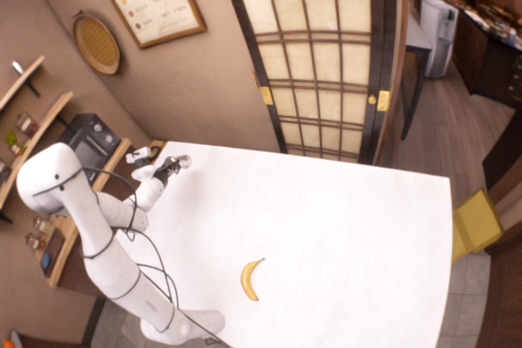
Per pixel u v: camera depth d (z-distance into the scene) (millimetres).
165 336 352
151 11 691
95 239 266
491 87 1386
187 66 943
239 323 617
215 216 882
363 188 777
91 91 1229
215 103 1119
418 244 595
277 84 788
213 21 691
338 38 533
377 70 561
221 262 763
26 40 645
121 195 1235
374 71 569
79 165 271
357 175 814
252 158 1003
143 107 1419
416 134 1627
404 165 1512
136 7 681
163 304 375
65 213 289
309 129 936
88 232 256
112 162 1117
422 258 564
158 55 929
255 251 757
